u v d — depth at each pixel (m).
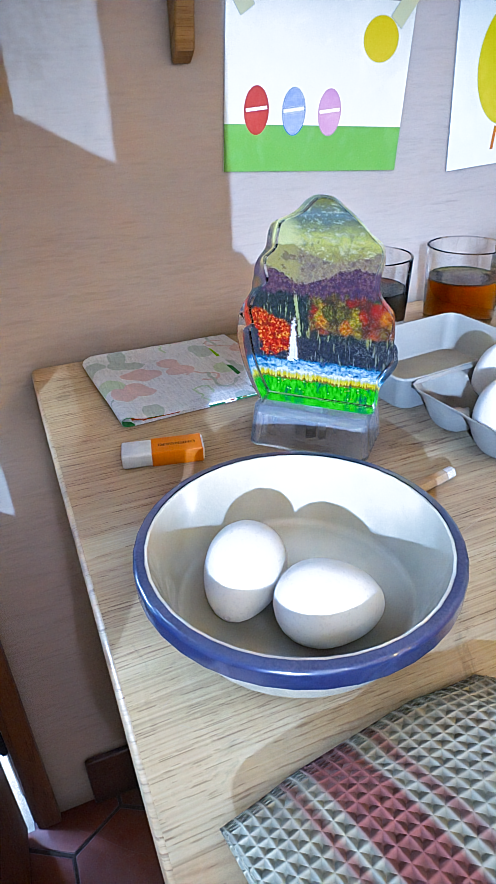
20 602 0.760
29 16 0.492
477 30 0.638
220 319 0.683
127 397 0.545
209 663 0.259
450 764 0.241
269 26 0.561
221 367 0.602
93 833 0.956
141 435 0.502
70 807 0.986
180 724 0.278
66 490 0.438
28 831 0.958
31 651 0.803
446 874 0.204
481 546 0.373
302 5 0.564
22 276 0.582
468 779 0.233
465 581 0.286
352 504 0.379
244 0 0.544
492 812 0.220
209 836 0.236
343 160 0.649
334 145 0.637
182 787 0.253
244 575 0.307
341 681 0.249
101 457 0.475
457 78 0.654
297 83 0.594
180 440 0.469
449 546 0.310
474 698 0.270
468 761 0.241
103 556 0.377
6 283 0.580
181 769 0.260
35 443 0.668
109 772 0.964
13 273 0.578
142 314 0.646
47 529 0.725
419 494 0.344
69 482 0.447
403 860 0.209
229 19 0.547
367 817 0.223
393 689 0.290
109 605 0.342
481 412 0.437
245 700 0.287
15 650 0.792
